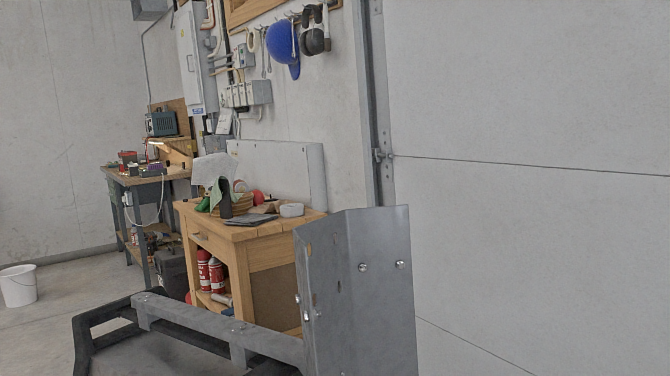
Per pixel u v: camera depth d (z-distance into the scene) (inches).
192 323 41.87
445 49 52.88
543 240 46.02
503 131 47.96
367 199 67.90
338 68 75.78
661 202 36.54
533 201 46.27
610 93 38.50
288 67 89.63
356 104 73.09
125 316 49.92
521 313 49.70
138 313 47.79
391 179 64.72
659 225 36.93
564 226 43.87
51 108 189.52
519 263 48.89
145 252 148.31
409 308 34.95
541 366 48.62
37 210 190.66
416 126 58.90
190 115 138.07
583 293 43.33
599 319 42.41
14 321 139.67
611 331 41.64
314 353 26.83
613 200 39.65
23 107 185.02
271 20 93.30
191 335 43.71
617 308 40.85
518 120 46.27
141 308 46.95
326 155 83.28
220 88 124.71
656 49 35.21
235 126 117.76
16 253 188.66
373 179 68.27
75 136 194.51
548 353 47.63
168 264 132.69
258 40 94.65
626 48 36.95
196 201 98.80
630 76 37.02
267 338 37.24
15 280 148.92
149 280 149.71
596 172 40.49
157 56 179.00
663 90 35.24
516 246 48.86
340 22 73.32
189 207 93.02
